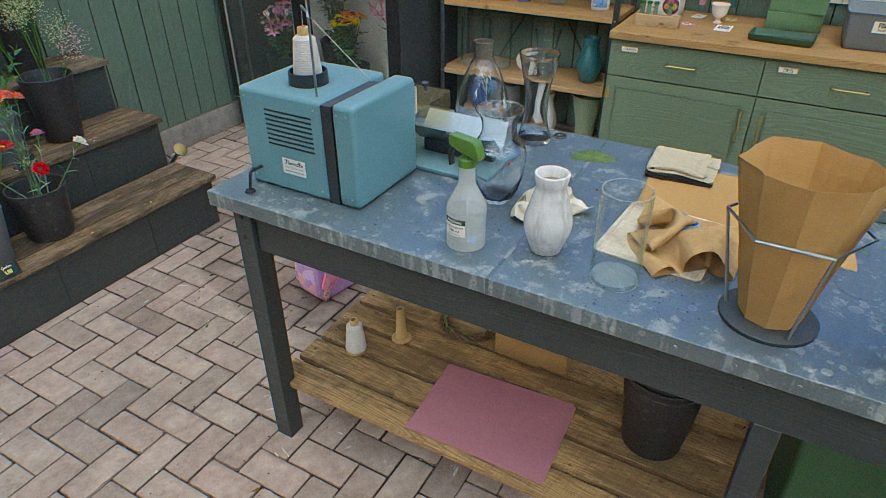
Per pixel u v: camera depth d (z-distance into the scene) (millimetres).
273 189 1595
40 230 2549
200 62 3966
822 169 1082
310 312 2622
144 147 3100
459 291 1398
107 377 2307
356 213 1490
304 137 1471
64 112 2781
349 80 1531
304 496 1884
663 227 1391
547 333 1329
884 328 1134
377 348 2102
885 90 2529
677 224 1292
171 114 3880
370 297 2338
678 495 1627
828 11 2984
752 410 1171
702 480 1665
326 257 1569
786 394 1121
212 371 2332
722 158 2964
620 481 1663
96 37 3346
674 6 3122
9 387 2264
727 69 2778
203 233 3158
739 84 2783
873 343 1100
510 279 1264
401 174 1619
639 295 1218
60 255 2526
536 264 1308
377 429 2099
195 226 3123
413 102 1578
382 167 1531
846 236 968
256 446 2042
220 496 1885
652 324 1145
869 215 968
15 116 2615
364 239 1393
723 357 1085
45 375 2316
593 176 1651
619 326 1162
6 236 2425
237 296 2715
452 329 2134
